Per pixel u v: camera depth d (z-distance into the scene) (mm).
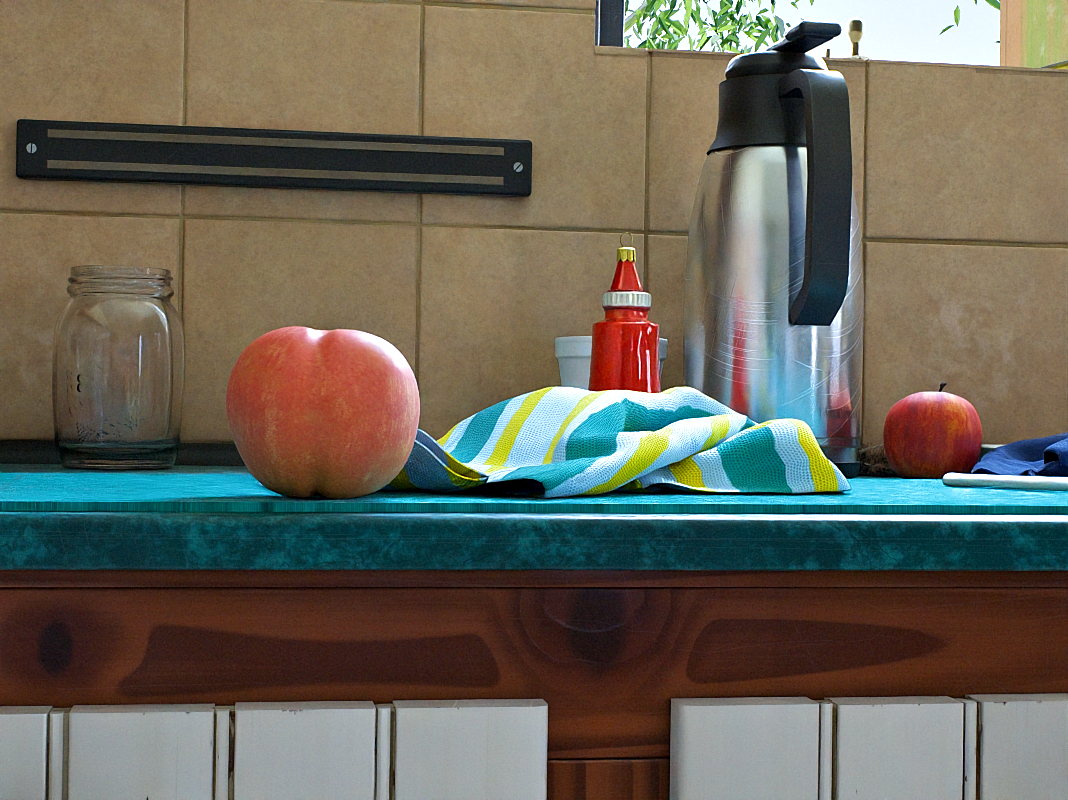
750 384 1162
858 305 1188
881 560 750
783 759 752
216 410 1281
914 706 761
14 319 1258
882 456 1256
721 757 747
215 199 1282
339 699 742
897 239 1368
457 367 1310
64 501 713
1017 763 769
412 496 797
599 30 1482
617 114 1331
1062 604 795
